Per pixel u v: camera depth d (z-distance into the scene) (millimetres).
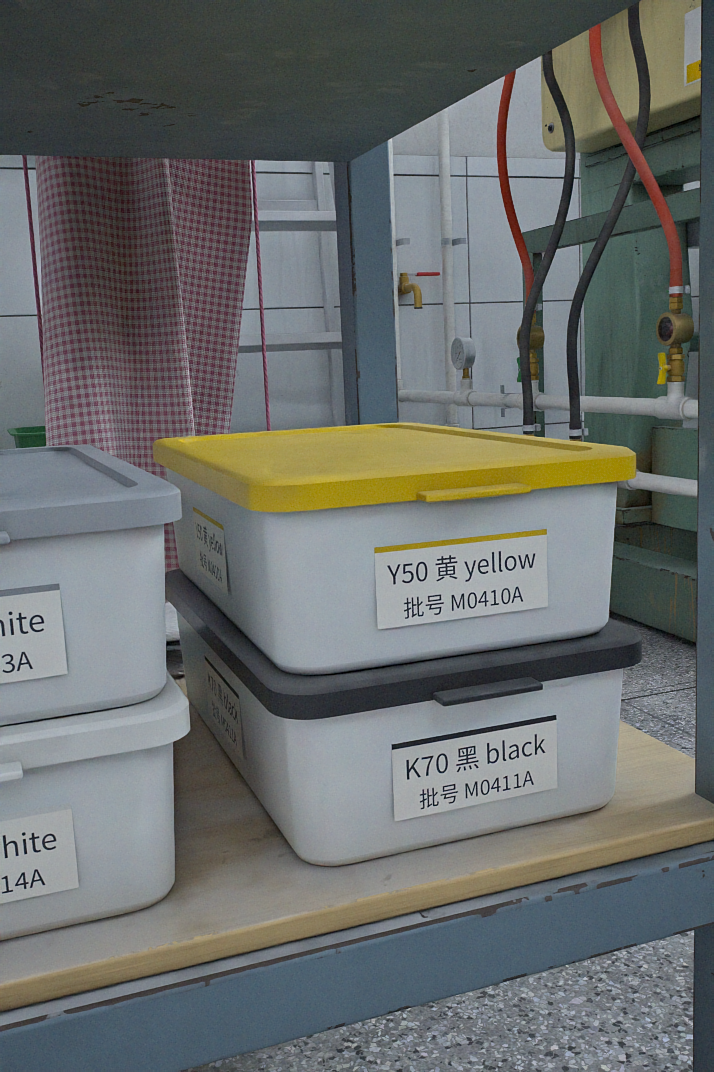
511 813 502
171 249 930
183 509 650
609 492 494
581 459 477
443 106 725
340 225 945
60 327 922
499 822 500
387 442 624
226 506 523
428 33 558
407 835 483
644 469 1953
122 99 667
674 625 1590
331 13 519
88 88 637
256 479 442
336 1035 708
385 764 472
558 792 509
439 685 467
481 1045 691
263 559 463
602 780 518
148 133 767
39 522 398
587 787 515
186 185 1082
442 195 2388
